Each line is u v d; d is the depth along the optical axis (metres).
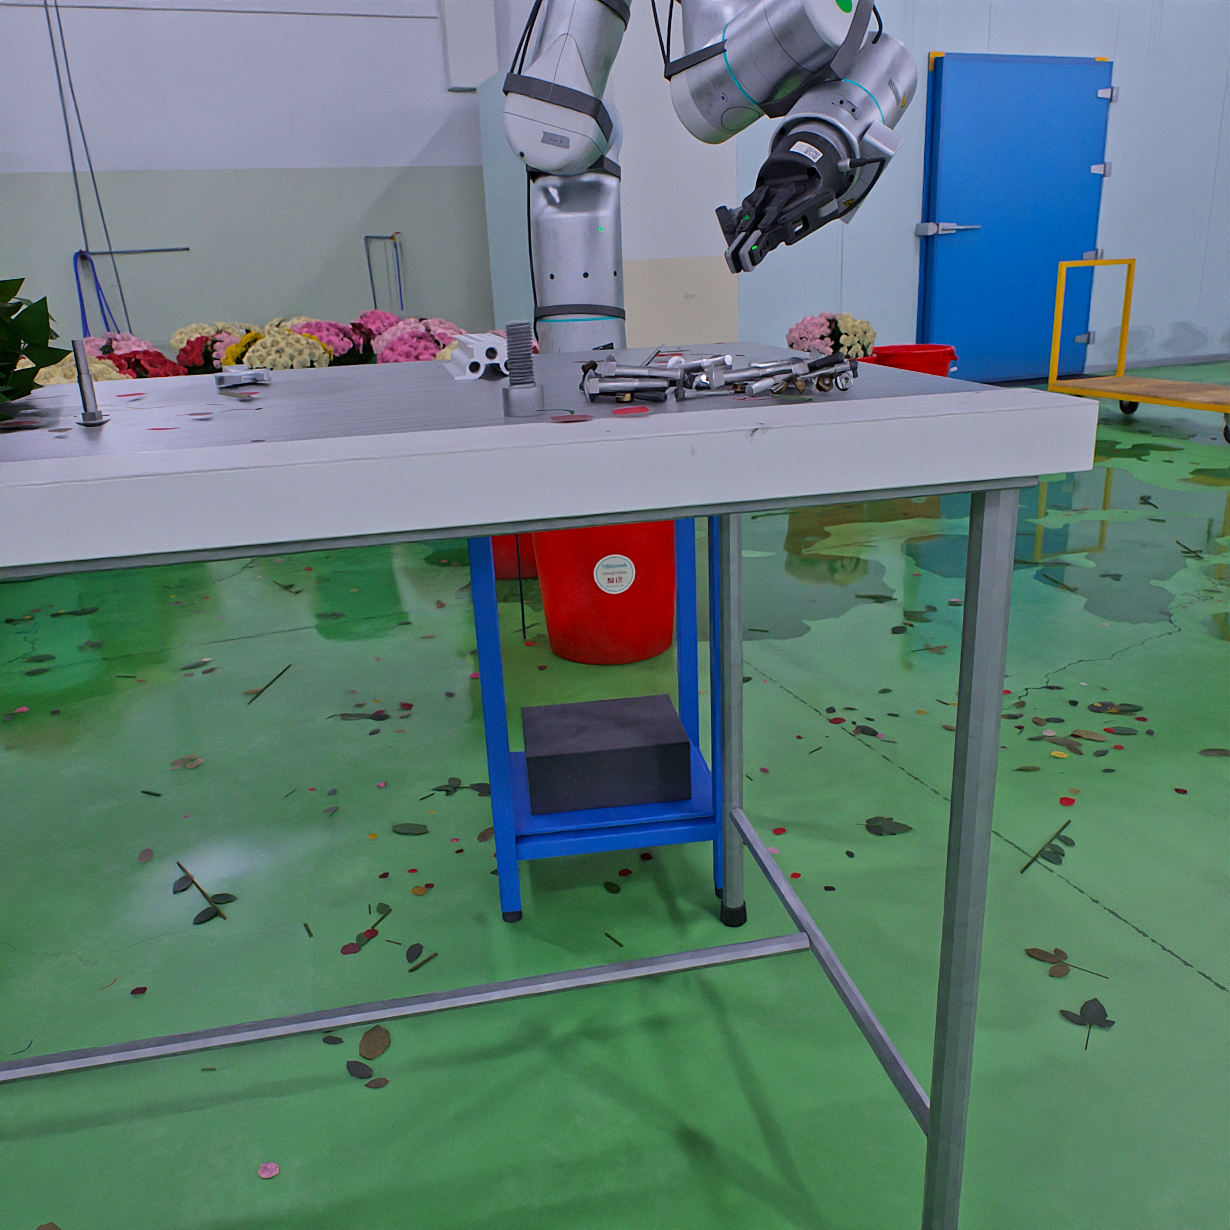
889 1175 1.119
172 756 2.206
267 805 1.980
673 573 2.614
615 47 1.274
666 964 1.169
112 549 0.581
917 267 7.324
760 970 1.454
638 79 4.301
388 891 1.684
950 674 2.443
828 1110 1.209
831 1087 1.242
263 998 1.444
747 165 6.667
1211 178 8.037
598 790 1.592
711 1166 1.141
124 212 10.365
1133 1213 1.060
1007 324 7.601
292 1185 1.141
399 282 11.335
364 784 2.045
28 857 1.834
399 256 11.418
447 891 1.676
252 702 2.472
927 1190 0.931
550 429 0.659
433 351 5.020
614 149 1.390
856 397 0.757
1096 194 7.561
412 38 10.853
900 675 2.451
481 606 1.419
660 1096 1.241
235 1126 1.225
